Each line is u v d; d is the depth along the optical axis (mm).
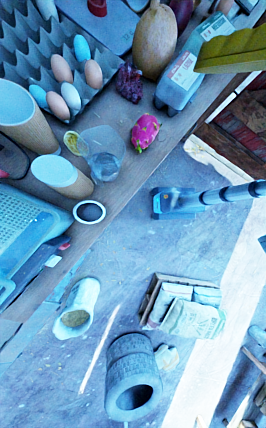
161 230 1241
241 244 1460
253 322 1570
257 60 88
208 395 1484
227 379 1532
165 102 280
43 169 174
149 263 1234
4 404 1035
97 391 1196
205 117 922
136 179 312
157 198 1015
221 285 1433
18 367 1042
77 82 249
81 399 1167
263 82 700
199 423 1417
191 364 1407
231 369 1537
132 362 963
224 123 990
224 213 1386
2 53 225
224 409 1550
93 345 1163
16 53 216
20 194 194
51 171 176
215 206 1357
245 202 1438
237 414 1300
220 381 1511
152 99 309
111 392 851
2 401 1031
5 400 1035
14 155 256
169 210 983
